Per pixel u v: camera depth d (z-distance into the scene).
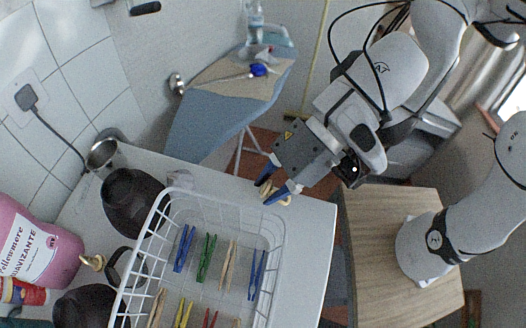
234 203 0.212
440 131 0.819
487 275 0.465
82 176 0.315
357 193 0.418
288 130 0.252
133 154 0.334
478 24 0.124
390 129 0.259
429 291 0.278
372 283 0.301
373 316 0.262
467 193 0.811
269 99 0.576
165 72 0.502
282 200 0.302
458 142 0.961
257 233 0.264
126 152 0.336
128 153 0.335
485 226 0.144
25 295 0.097
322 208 0.298
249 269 0.234
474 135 0.791
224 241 0.254
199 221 0.272
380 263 0.324
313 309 0.210
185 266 0.232
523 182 0.072
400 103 0.184
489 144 0.647
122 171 0.228
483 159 0.697
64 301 0.117
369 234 0.361
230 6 0.678
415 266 0.284
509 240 0.394
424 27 0.176
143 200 0.222
